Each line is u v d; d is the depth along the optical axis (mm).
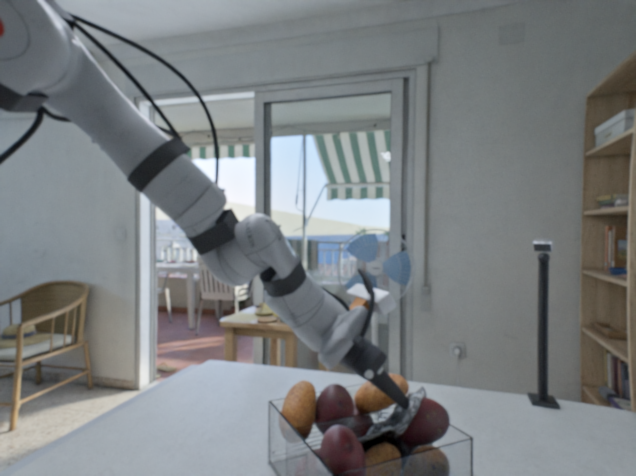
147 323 3165
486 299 2385
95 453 831
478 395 1116
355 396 796
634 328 1657
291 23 2642
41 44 396
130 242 3095
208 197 490
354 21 2556
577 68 2238
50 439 2443
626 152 2104
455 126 2416
